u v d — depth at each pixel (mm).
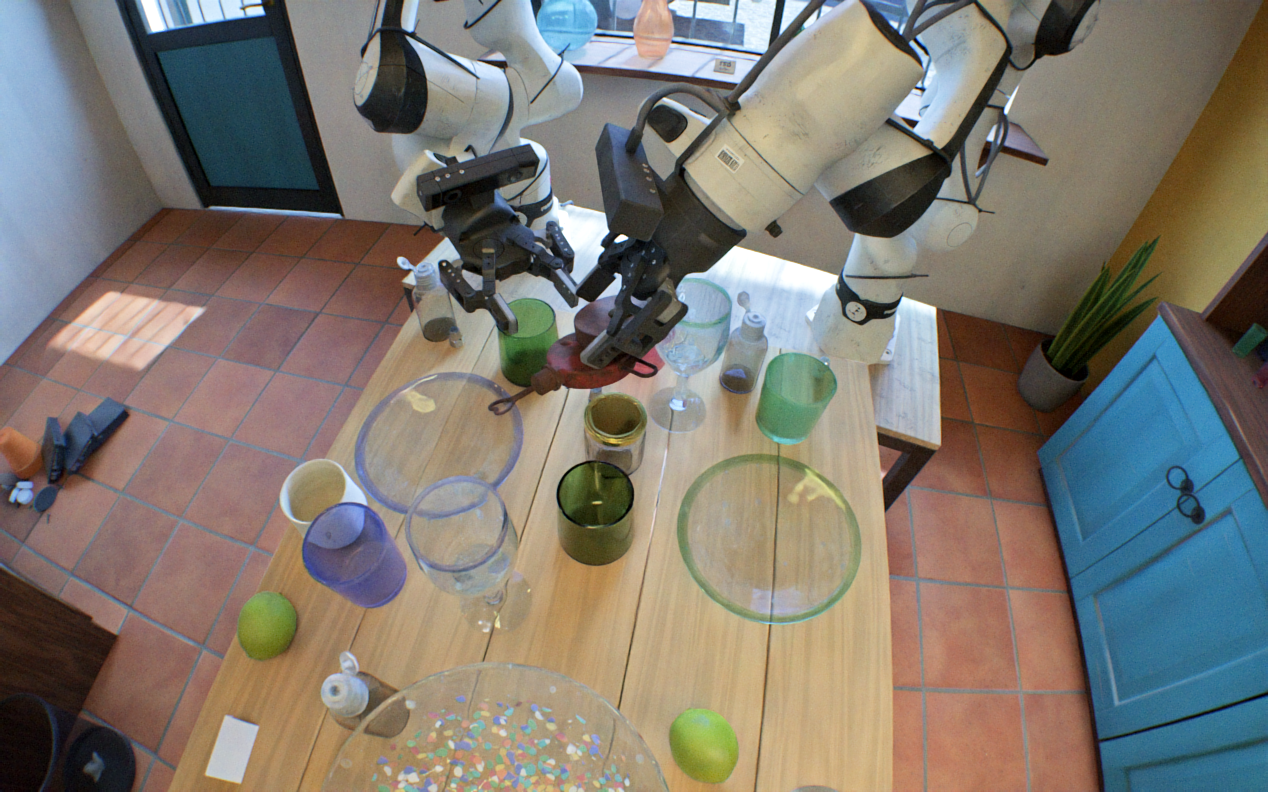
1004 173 1610
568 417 696
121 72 1759
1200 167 1250
